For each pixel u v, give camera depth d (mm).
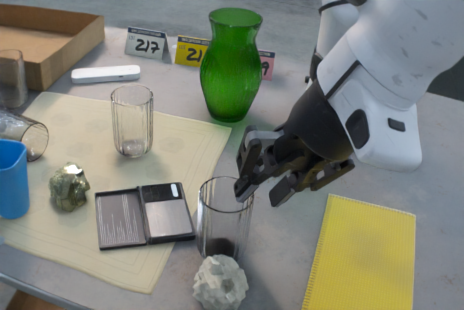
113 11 3227
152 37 1061
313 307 579
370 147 381
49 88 947
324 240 670
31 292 578
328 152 457
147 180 749
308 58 2831
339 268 631
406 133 405
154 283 596
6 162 659
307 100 454
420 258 656
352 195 755
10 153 650
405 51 368
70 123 855
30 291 577
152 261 624
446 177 808
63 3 3328
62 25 1145
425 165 832
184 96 952
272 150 523
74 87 955
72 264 607
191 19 3176
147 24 3070
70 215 677
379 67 385
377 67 386
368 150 383
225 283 550
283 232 683
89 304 562
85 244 637
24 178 639
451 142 898
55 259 611
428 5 341
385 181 788
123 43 1127
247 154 481
